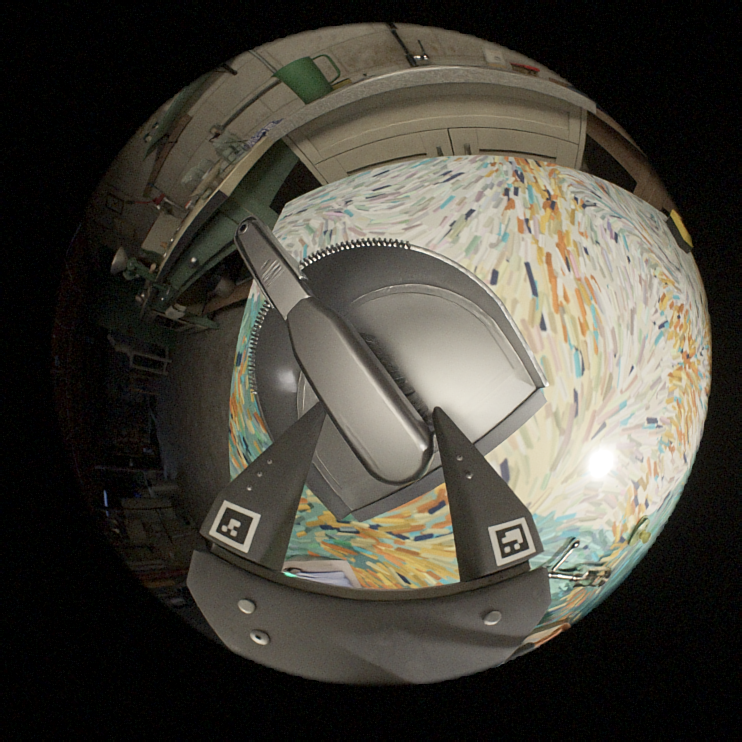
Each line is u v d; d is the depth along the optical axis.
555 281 0.156
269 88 0.236
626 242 0.108
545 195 0.167
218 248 0.545
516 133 0.222
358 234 0.256
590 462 0.110
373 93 0.181
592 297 0.136
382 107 0.241
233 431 0.281
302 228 0.310
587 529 0.083
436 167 0.238
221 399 1.483
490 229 0.191
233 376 0.301
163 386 2.614
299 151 0.359
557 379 0.144
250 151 0.327
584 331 0.137
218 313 1.789
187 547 1.071
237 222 0.452
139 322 1.709
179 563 0.742
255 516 0.053
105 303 0.965
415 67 0.187
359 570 0.165
